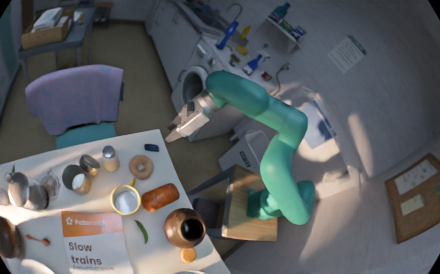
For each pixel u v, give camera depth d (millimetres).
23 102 560
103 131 689
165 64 1690
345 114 907
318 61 973
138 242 339
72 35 431
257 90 326
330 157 1055
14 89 464
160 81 1732
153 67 1789
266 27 1162
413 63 330
